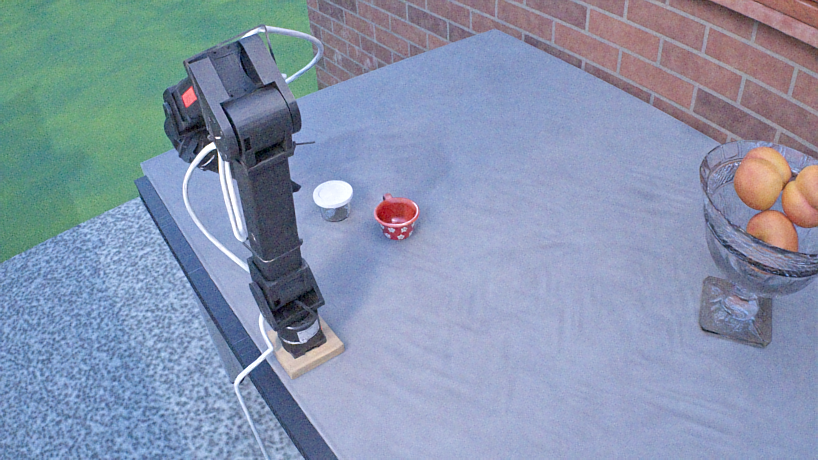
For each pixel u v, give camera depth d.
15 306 2.049
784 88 1.136
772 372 0.818
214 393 1.763
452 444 0.783
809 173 0.745
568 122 1.336
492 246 1.056
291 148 0.671
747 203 0.810
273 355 0.905
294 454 1.607
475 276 1.006
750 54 1.172
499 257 1.036
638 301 0.945
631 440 0.765
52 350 1.891
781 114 1.168
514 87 1.460
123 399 1.747
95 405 1.728
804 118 1.123
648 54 1.406
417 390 0.849
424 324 0.937
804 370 0.812
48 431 1.651
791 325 0.879
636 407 0.802
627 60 1.468
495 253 1.043
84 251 2.261
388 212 1.101
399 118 1.376
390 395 0.845
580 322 0.922
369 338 0.922
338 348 0.892
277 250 0.766
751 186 0.785
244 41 0.646
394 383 0.860
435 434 0.795
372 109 1.412
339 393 0.851
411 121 1.365
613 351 0.877
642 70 1.443
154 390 1.772
